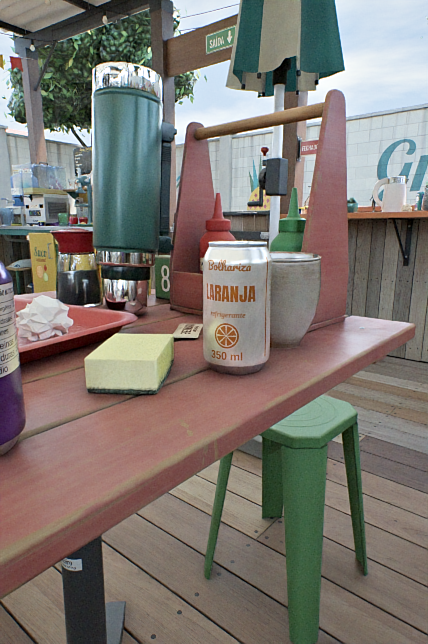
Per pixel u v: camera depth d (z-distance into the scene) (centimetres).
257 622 101.7
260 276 39.7
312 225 55.6
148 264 66.6
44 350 46.1
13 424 27.1
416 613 104.5
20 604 106.7
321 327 61.4
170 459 27.0
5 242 522.5
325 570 116.7
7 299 26.0
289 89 176.0
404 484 155.2
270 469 130.9
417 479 158.2
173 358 45.2
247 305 39.8
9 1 446.5
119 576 114.6
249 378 41.1
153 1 380.6
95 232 65.2
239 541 126.9
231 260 38.9
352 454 111.7
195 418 32.6
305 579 95.4
